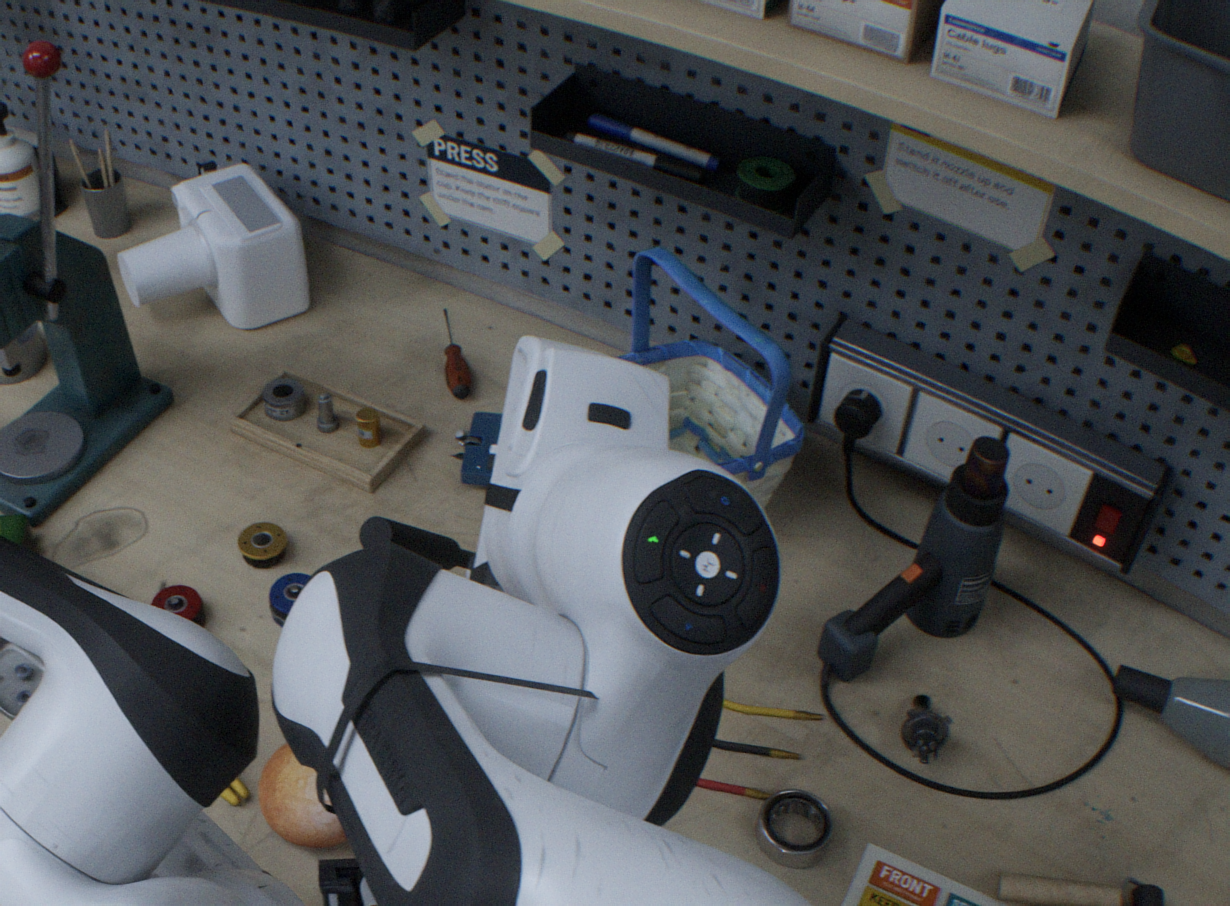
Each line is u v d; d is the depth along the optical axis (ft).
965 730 3.904
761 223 3.716
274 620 4.474
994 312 3.679
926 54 2.764
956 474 3.719
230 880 2.366
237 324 5.220
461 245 4.946
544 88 4.170
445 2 4.018
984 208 3.450
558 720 1.912
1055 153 2.523
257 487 4.802
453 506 4.630
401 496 4.686
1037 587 4.130
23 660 4.544
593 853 1.405
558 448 2.167
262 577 4.584
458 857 1.457
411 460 4.768
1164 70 2.676
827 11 2.771
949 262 3.665
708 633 1.774
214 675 2.131
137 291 5.086
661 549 1.752
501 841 1.439
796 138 3.704
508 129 4.396
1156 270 3.193
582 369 2.178
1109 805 3.699
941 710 3.952
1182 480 3.596
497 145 4.479
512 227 4.719
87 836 2.155
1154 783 3.708
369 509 4.675
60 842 2.155
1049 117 2.596
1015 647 4.026
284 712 2.000
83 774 2.130
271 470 4.835
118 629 2.114
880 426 4.098
